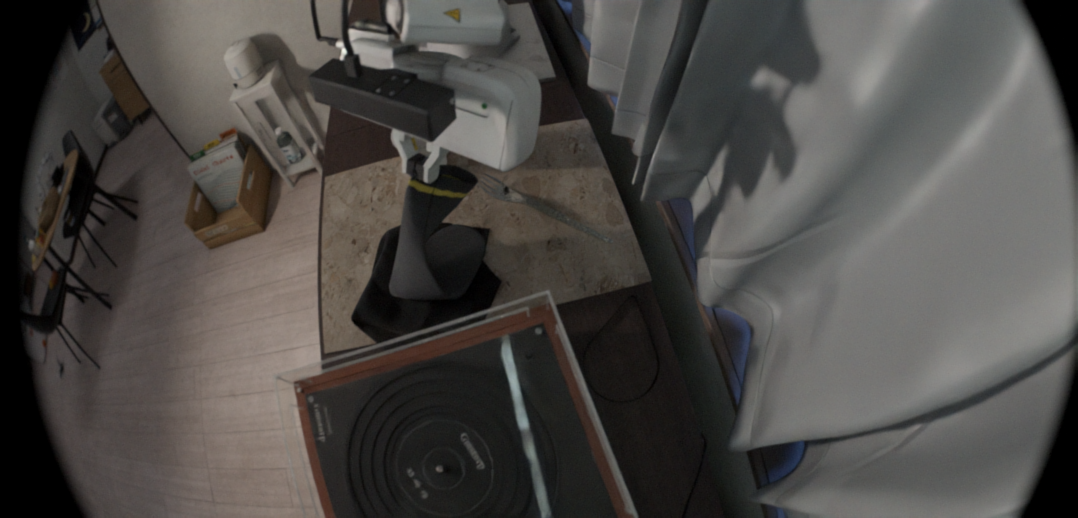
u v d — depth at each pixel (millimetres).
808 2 229
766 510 368
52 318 737
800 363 302
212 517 975
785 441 291
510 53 682
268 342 1331
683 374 611
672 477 404
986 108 117
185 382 1217
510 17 739
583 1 618
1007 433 99
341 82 253
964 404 166
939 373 136
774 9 268
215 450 1112
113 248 1487
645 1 371
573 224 532
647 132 444
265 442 1160
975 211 133
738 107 370
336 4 1125
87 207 1170
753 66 325
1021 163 89
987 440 118
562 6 754
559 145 597
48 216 693
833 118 208
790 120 272
